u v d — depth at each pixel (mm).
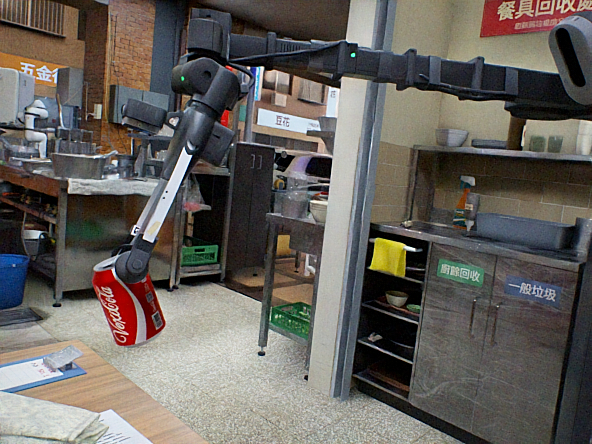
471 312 1898
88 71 5785
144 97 5756
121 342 601
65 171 3060
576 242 2047
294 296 3966
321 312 2330
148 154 4399
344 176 2230
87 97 5811
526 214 2356
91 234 3201
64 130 5038
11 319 2821
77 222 3121
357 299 2227
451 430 2059
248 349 2759
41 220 4762
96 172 3159
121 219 3340
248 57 688
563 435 794
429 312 2072
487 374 1902
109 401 649
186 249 3886
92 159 3103
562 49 670
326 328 2309
